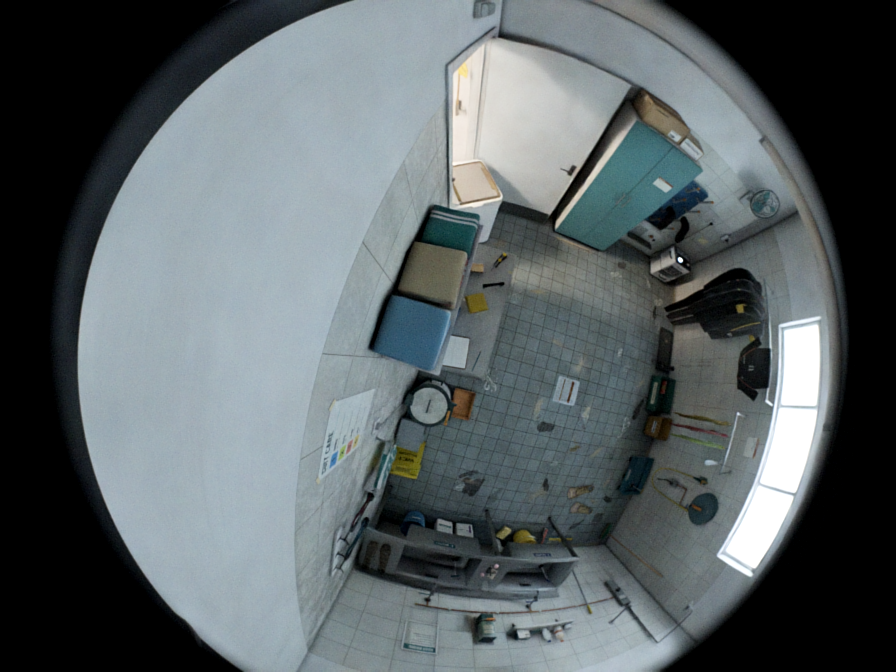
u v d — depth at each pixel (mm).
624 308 2540
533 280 2588
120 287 63
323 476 647
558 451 2367
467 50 498
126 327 78
